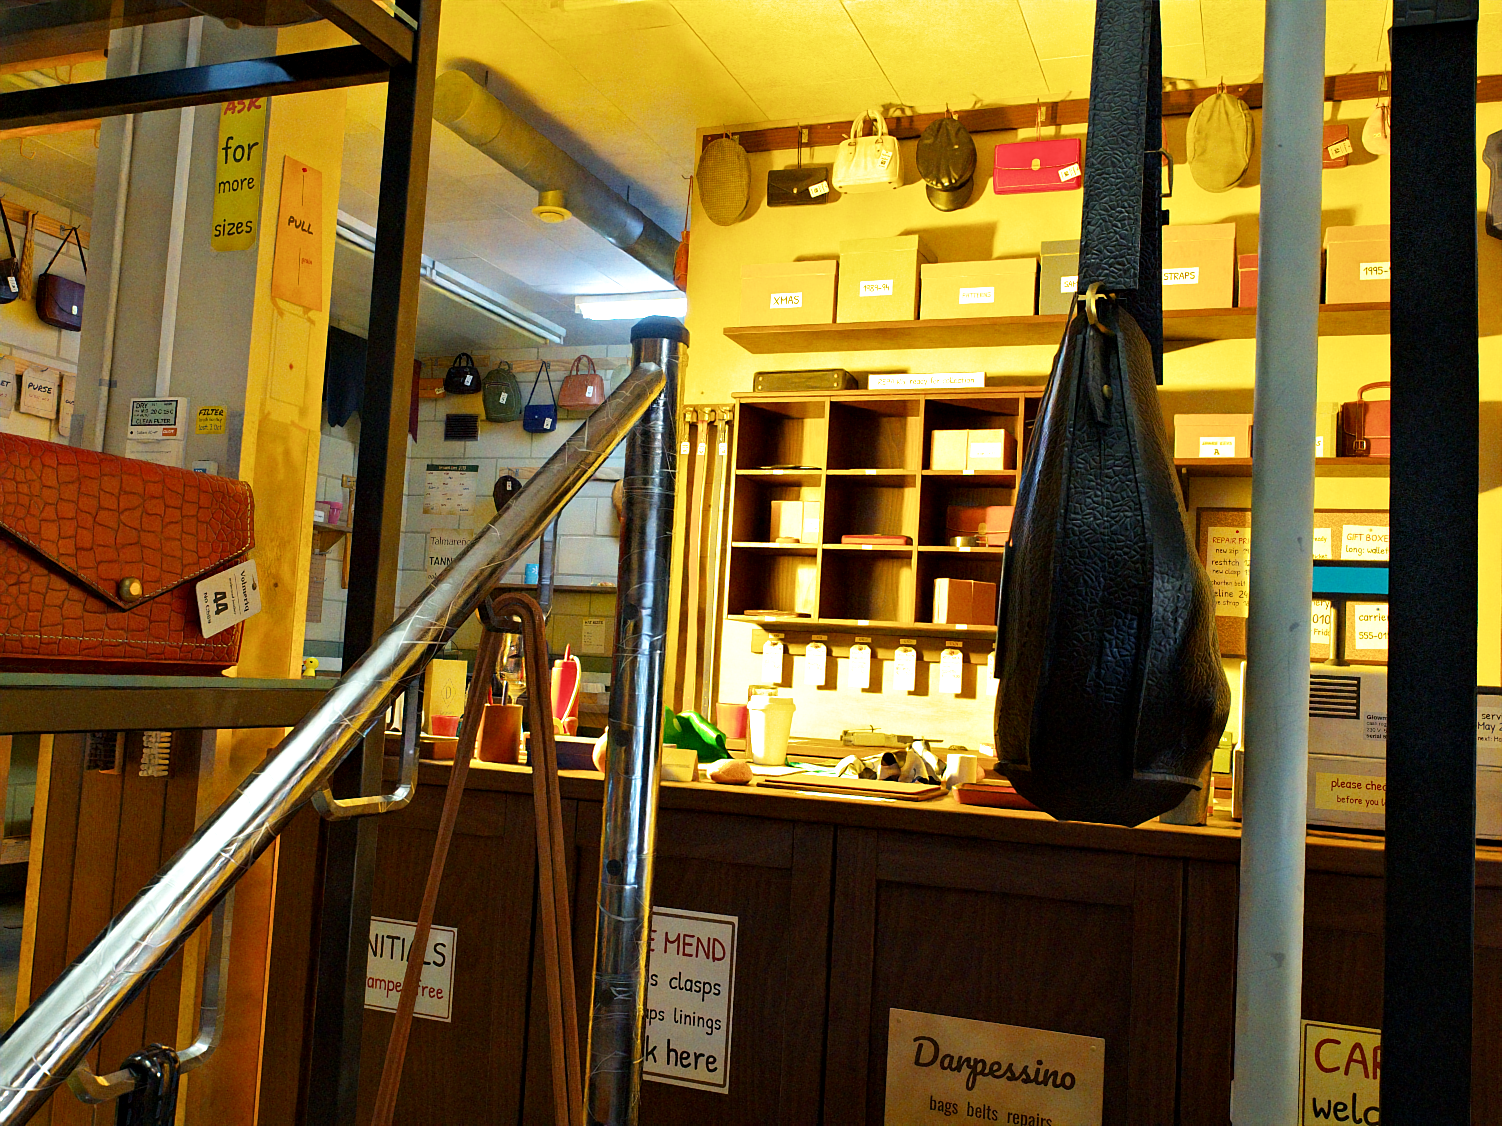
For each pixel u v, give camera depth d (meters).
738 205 4.333
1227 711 0.566
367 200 5.430
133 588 0.731
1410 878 0.577
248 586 0.822
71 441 2.481
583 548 7.621
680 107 4.351
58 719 0.618
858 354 4.236
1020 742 0.542
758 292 4.126
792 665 4.220
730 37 3.849
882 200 4.254
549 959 0.427
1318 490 3.727
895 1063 1.908
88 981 0.283
